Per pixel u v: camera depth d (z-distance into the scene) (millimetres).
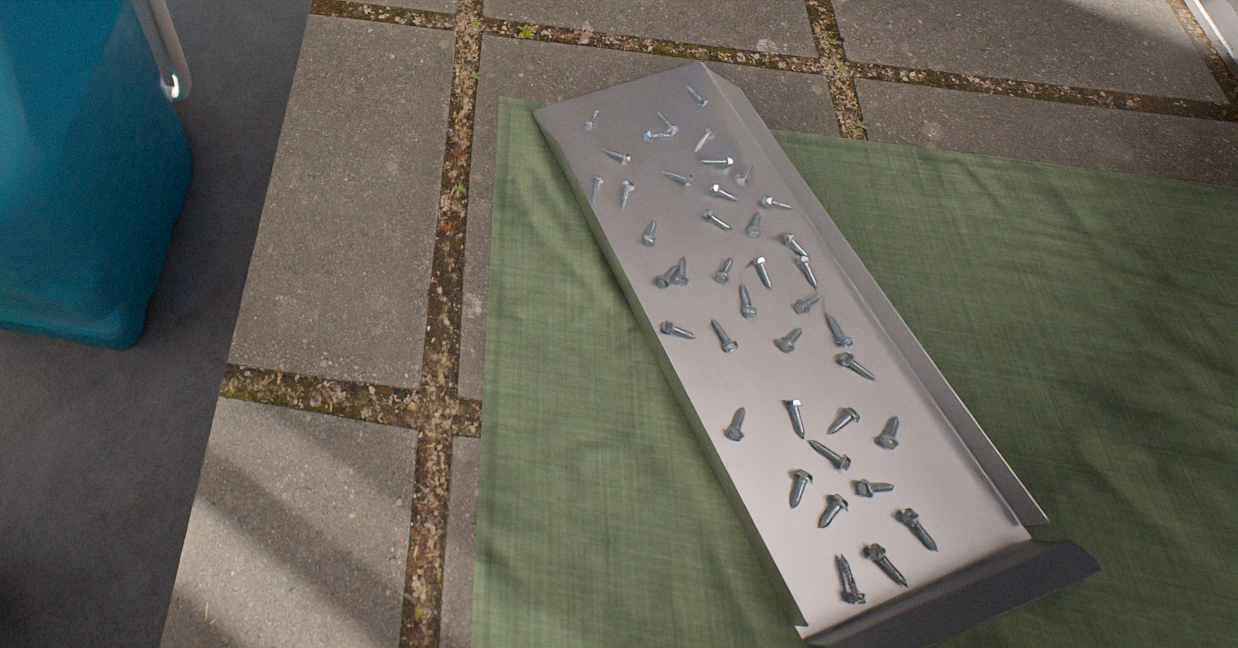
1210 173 651
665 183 639
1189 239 616
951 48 723
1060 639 471
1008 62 715
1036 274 598
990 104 688
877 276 595
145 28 1667
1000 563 476
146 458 1185
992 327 574
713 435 529
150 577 1098
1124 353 566
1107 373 557
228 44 1644
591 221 609
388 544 493
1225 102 691
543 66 709
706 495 509
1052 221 623
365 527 498
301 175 644
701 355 559
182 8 1699
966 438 526
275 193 634
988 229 619
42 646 1054
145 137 1189
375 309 579
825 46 724
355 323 573
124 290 1185
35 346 1280
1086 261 605
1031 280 595
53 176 917
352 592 478
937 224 621
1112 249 611
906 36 731
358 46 721
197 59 1621
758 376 551
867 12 748
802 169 648
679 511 504
